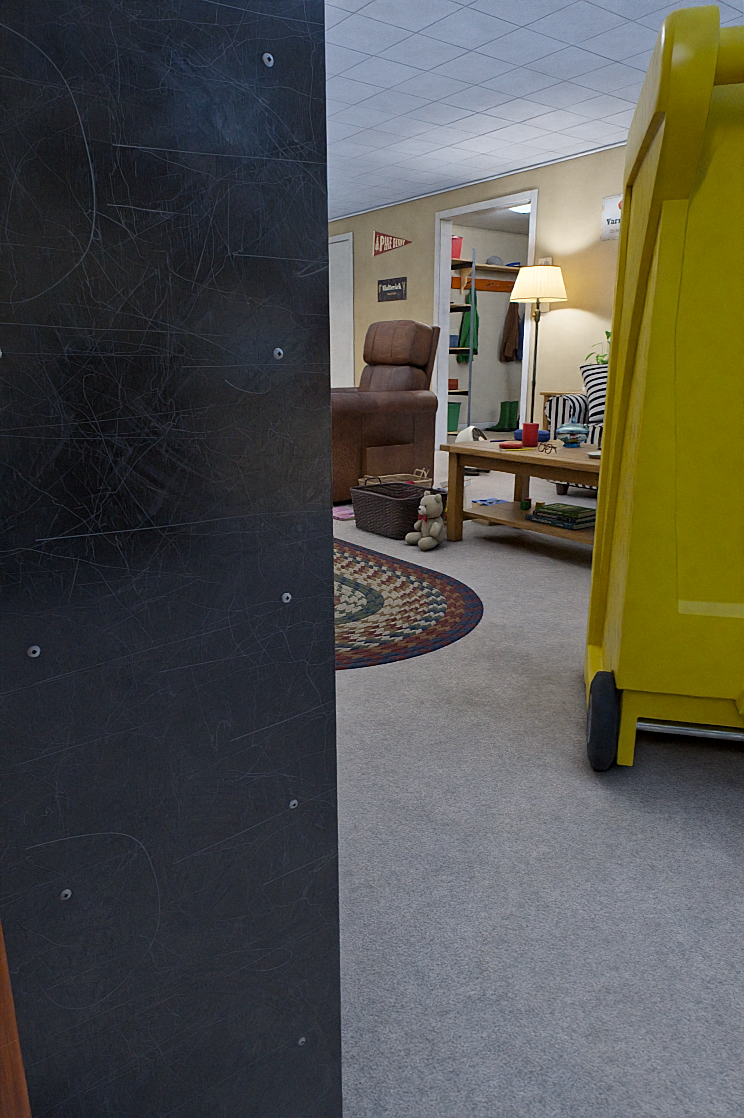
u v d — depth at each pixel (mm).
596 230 5221
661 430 1292
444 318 6666
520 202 5724
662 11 3101
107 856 471
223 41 408
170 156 405
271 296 457
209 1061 558
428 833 1338
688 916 1139
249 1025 574
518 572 2972
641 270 1327
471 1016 967
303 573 514
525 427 3275
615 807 1415
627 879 1220
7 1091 389
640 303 1389
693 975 1030
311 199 459
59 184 376
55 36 362
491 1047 923
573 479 2881
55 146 371
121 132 388
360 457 4314
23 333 381
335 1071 644
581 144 5016
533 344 5826
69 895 460
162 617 459
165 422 434
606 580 1811
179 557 457
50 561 412
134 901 490
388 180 6012
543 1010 975
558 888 1199
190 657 476
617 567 1580
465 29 3263
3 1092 387
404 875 1230
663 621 1382
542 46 3443
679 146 1107
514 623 2399
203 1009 544
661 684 1416
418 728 1718
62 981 471
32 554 406
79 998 481
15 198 366
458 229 8042
